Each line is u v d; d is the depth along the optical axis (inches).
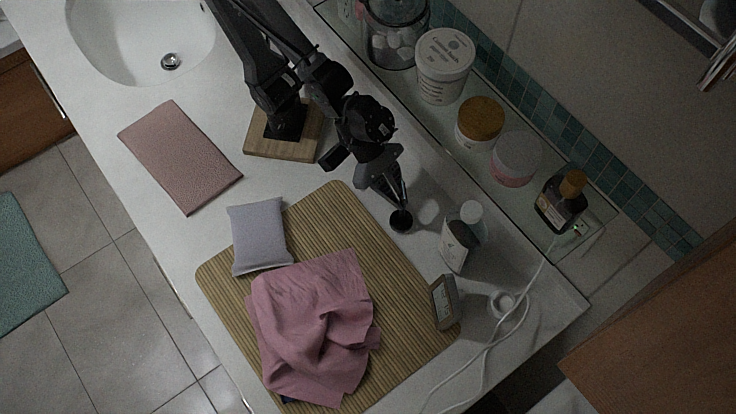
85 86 51.10
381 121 36.34
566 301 39.44
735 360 16.97
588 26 24.91
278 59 42.39
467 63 29.98
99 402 72.19
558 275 39.35
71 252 80.72
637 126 25.86
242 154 48.06
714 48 17.91
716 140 22.68
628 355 22.24
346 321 41.78
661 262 29.95
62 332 75.95
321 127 48.63
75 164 86.70
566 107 29.27
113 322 76.49
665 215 27.65
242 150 47.44
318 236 44.75
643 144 26.19
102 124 49.39
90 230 82.12
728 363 17.33
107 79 51.41
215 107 50.06
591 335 25.90
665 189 26.65
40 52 52.76
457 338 41.52
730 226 20.12
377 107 36.01
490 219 42.18
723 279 15.47
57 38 53.45
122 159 47.92
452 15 33.08
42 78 54.49
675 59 22.13
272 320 40.38
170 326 76.24
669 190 26.46
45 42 53.26
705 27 18.03
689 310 17.47
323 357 40.09
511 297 41.86
